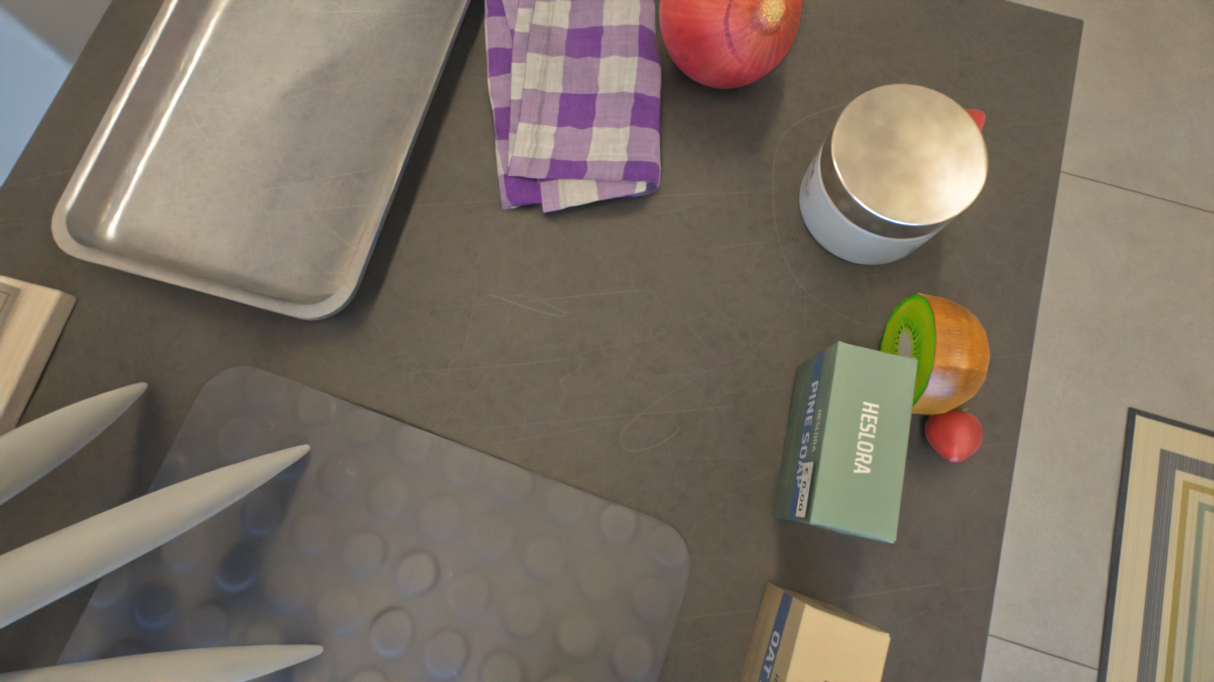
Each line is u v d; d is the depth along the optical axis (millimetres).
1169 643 1014
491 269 318
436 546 283
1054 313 1150
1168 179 1215
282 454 275
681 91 343
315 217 320
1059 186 1210
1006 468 296
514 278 317
